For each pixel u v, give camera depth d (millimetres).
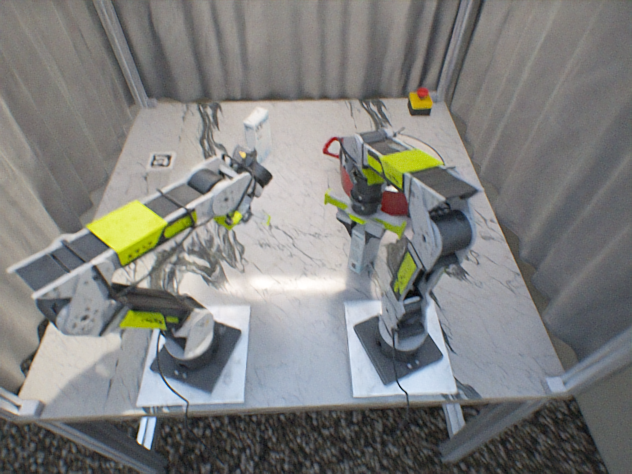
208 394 790
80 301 478
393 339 737
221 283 967
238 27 1286
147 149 1289
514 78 1026
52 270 460
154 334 870
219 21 1255
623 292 706
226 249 1033
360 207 779
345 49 1350
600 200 742
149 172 1219
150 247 527
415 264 593
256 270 991
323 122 1386
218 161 652
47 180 937
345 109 1436
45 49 950
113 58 1310
